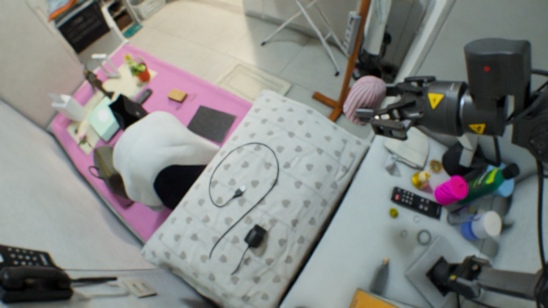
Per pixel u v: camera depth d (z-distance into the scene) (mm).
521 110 177
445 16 423
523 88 164
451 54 485
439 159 728
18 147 701
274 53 2063
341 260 616
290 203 611
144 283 692
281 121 715
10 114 854
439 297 539
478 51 186
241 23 2278
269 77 1924
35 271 279
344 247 630
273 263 571
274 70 1975
